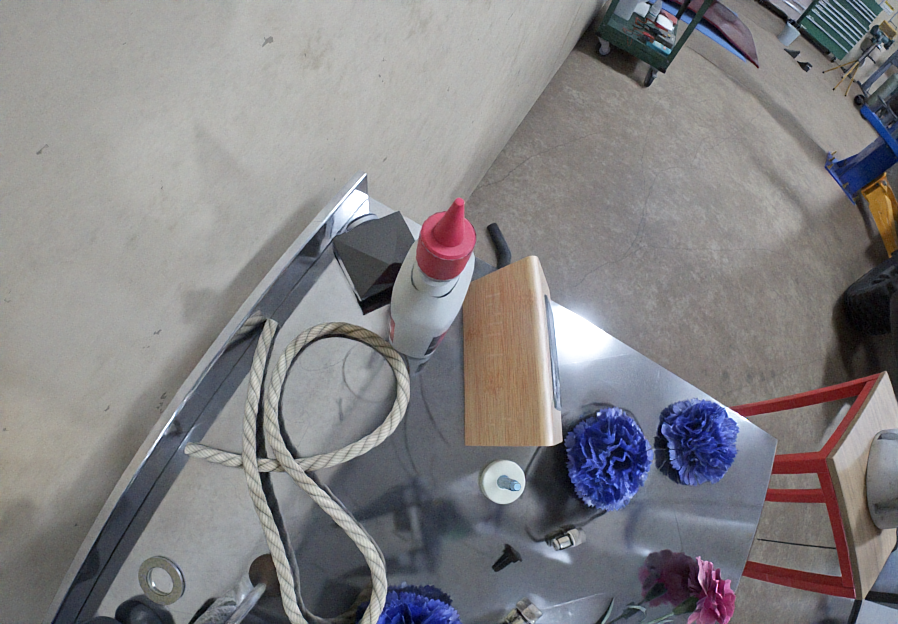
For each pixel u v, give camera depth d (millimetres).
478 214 1492
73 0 92
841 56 3807
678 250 1578
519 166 1630
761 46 3143
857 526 346
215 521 250
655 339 1375
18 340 138
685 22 2823
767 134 2226
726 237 1672
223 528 249
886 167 1817
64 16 93
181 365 310
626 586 265
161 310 252
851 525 347
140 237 201
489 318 323
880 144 1802
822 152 2381
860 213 2148
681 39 1720
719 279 1551
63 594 164
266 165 287
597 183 1662
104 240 175
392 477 288
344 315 339
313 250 339
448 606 238
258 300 293
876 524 342
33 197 121
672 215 1662
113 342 215
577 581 265
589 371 347
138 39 132
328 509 259
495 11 549
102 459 242
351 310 341
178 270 251
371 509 275
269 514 249
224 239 287
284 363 303
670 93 2139
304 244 319
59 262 150
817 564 1012
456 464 299
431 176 796
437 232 193
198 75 178
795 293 1611
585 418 327
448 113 653
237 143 242
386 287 330
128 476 219
